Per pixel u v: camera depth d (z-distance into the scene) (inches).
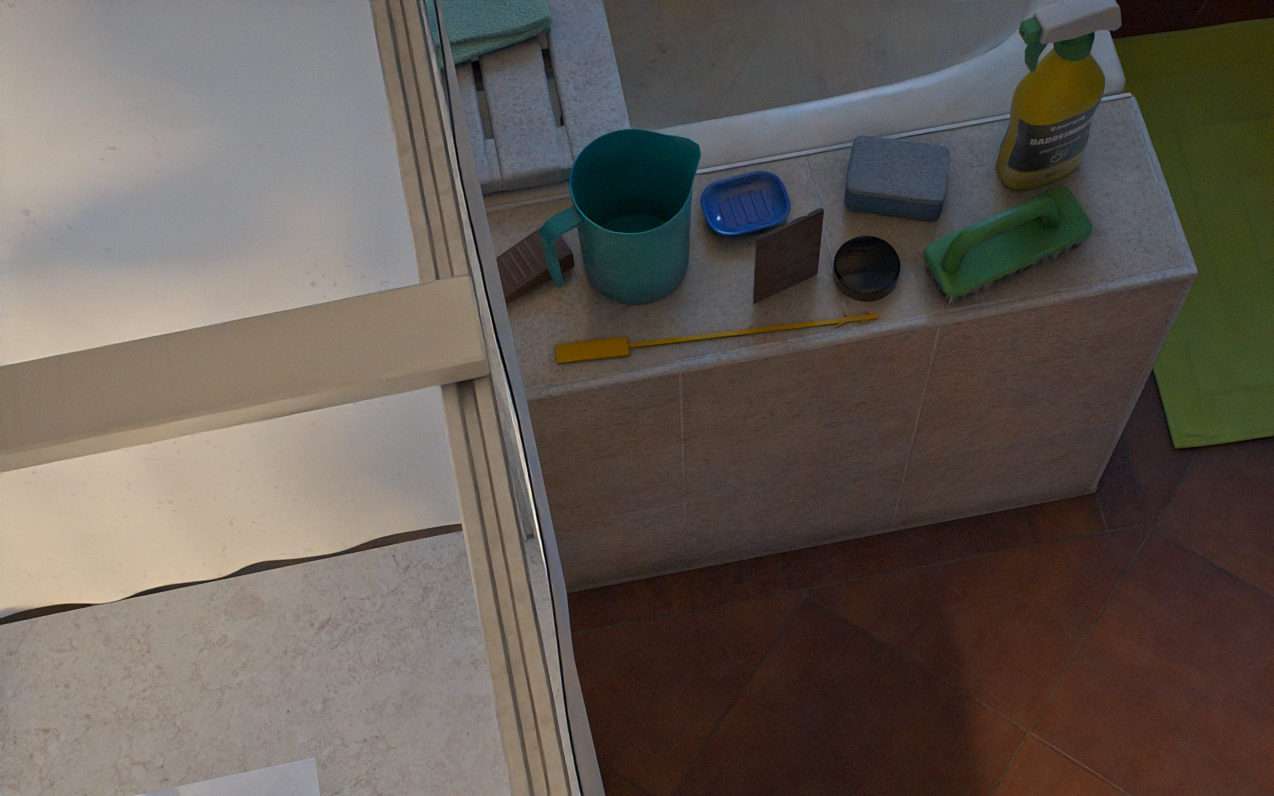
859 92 76.07
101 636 60.13
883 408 77.92
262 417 27.17
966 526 90.86
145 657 59.80
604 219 73.29
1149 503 91.07
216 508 56.66
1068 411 81.96
